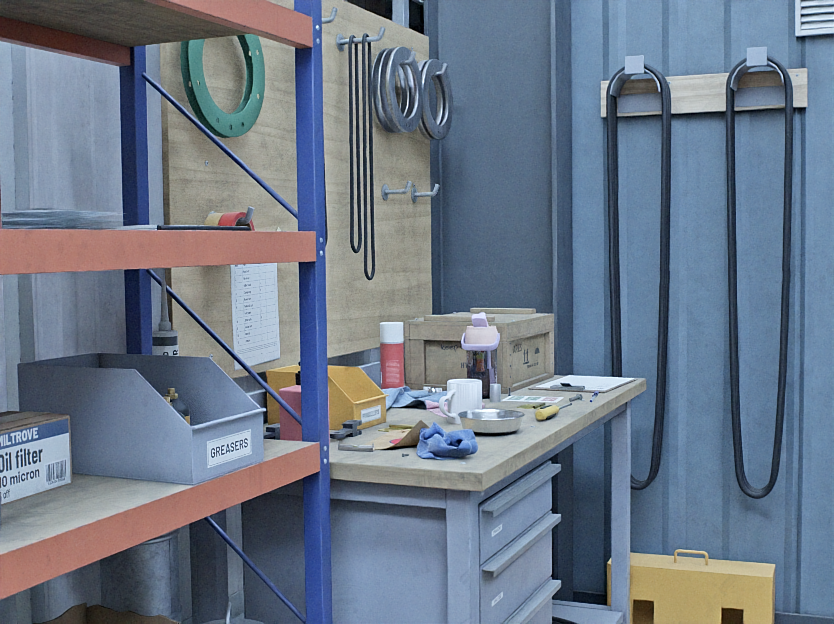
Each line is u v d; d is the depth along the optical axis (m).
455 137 3.797
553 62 3.553
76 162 2.444
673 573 3.520
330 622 2.164
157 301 2.725
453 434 2.225
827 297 3.481
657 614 3.547
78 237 1.478
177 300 2.252
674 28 3.605
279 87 2.741
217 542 2.362
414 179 3.522
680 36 3.602
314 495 2.127
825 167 3.459
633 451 3.759
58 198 2.393
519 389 3.218
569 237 3.724
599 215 3.755
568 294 3.722
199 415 1.982
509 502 2.252
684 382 3.673
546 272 3.700
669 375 3.683
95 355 2.061
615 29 3.681
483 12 3.729
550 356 3.464
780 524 3.581
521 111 3.699
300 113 2.088
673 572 3.520
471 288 3.809
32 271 1.399
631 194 3.707
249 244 1.875
